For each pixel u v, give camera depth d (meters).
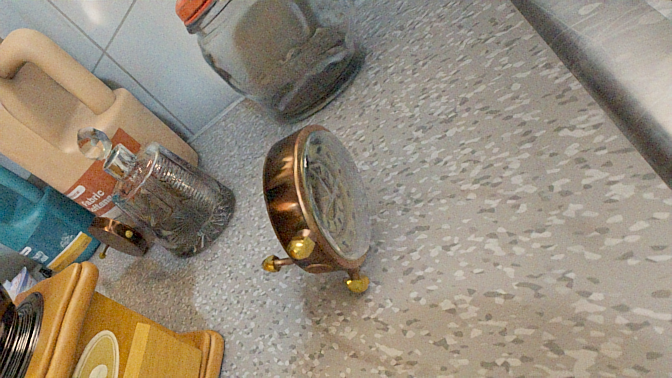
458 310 0.107
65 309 0.137
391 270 0.129
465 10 0.152
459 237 0.115
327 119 0.196
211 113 0.326
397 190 0.141
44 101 0.289
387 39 0.184
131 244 0.295
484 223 0.111
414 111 0.151
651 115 0.089
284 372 0.148
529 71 0.120
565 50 0.112
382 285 0.130
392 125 0.157
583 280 0.088
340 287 0.143
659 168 0.085
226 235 0.228
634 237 0.084
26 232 0.436
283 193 0.118
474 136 0.126
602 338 0.082
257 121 0.259
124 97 0.267
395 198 0.141
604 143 0.096
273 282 0.175
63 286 0.145
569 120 0.105
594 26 0.107
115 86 0.328
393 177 0.145
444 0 0.164
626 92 0.095
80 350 0.144
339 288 0.144
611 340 0.080
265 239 0.194
